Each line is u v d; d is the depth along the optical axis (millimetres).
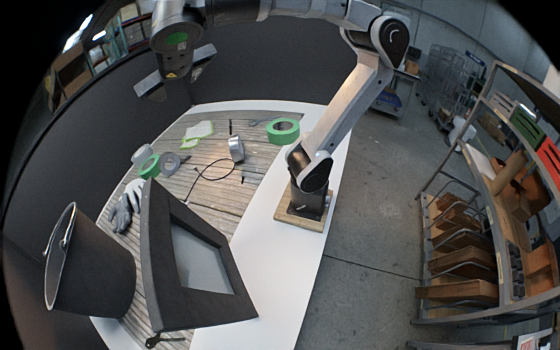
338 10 82
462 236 803
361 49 157
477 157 692
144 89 129
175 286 157
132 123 505
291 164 334
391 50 122
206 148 605
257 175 521
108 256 260
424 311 932
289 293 368
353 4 71
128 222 421
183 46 83
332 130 255
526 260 386
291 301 361
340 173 526
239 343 315
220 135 644
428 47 3142
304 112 719
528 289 316
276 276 385
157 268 141
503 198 570
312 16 94
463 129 728
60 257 154
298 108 741
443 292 707
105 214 476
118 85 293
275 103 779
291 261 401
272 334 328
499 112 345
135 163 576
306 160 312
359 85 195
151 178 189
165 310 122
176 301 145
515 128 267
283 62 586
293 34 441
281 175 521
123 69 257
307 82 667
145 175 506
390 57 132
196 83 721
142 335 291
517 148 493
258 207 468
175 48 79
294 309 353
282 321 341
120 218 426
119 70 239
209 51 158
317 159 284
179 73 143
